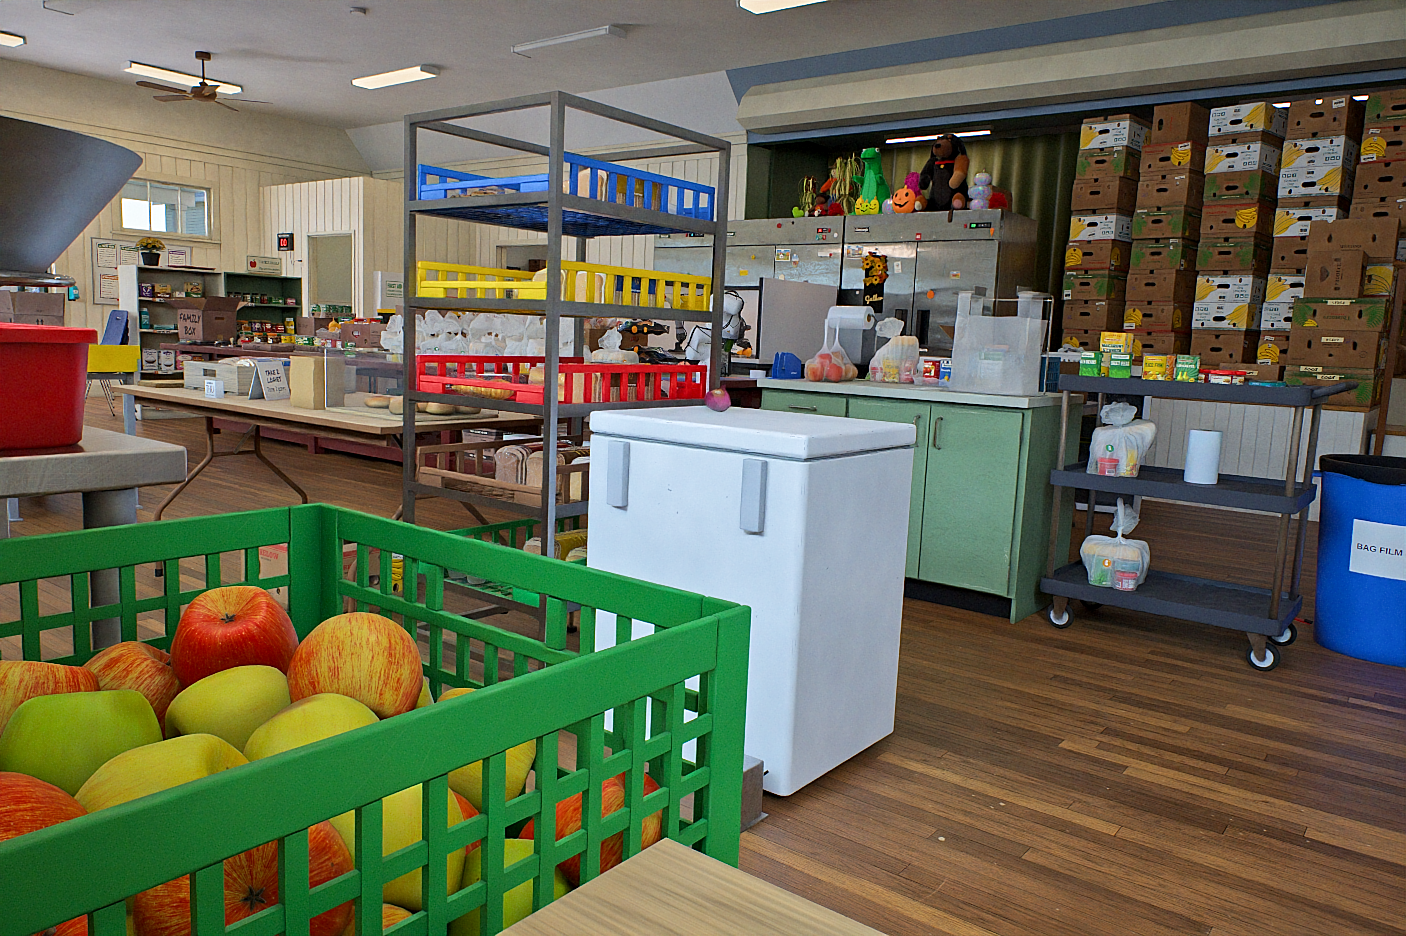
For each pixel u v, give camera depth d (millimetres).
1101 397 4014
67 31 9606
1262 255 7690
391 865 340
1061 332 10467
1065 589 3709
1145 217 7969
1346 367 6459
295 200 12670
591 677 407
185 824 280
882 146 11473
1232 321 7631
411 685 551
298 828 309
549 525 2528
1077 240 8324
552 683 389
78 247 11567
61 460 974
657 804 455
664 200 2782
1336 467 3573
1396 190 6938
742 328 8408
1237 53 7143
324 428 3176
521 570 590
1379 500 3448
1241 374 3445
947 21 8183
